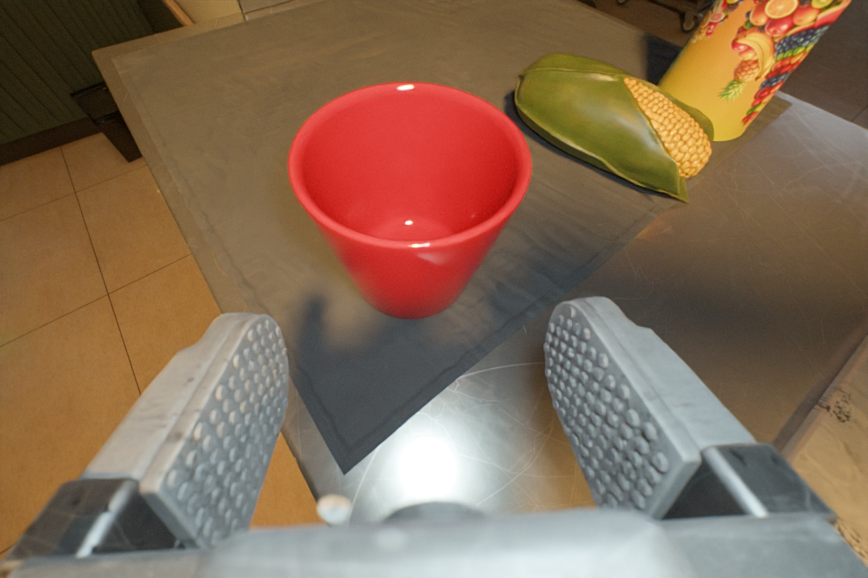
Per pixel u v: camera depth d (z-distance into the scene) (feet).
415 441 0.541
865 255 0.752
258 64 1.118
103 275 4.253
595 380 0.266
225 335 0.264
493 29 1.276
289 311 0.653
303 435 0.543
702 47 0.851
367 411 0.561
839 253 0.753
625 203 0.818
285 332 0.631
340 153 0.557
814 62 7.348
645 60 1.175
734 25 0.782
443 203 0.687
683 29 7.951
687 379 0.219
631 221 0.788
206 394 0.220
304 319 0.645
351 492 0.504
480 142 0.552
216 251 0.724
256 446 0.280
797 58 0.787
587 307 0.288
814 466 0.503
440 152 0.613
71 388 3.536
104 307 4.025
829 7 0.703
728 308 0.676
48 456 3.209
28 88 4.802
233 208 0.788
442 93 0.542
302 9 1.336
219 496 0.222
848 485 0.491
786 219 0.804
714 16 0.820
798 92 6.717
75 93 4.766
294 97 1.024
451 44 1.210
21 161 5.304
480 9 1.364
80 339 3.814
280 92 1.036
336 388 0.579
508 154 0.498
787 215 0.810
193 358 0.244
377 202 0.682
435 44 1.208
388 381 0.587
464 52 1.182
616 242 0.755
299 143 0.466
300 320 0.644
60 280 4.205
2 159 5.196
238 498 0.249
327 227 0.394
